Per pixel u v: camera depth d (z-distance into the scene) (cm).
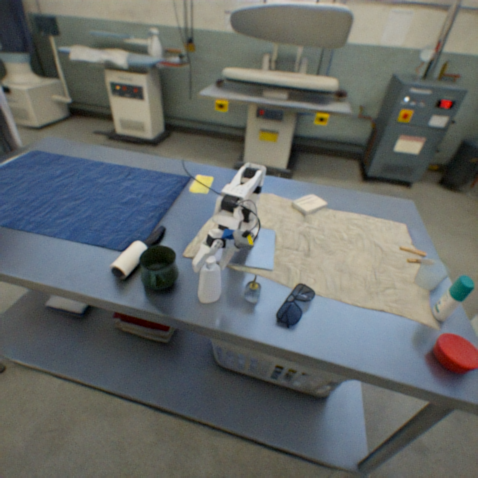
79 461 115.1
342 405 113.5
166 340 128.5
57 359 121.1
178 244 85.5
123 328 130.2
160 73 367.0
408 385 57.3
